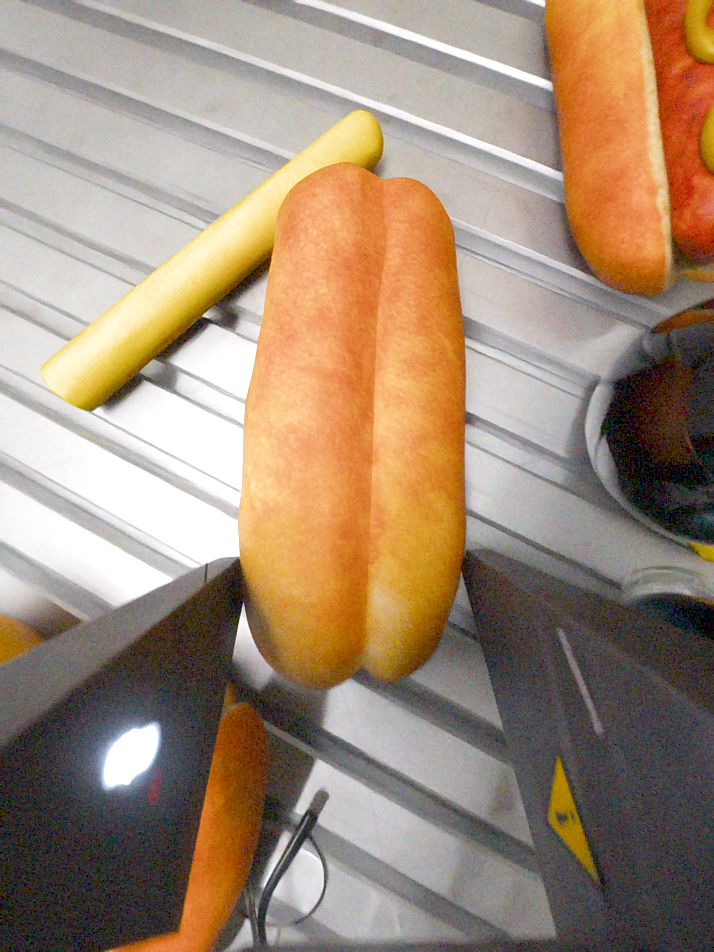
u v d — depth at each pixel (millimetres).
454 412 104
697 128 96
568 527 135
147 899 56
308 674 94
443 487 100
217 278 135
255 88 153
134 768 54
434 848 134
